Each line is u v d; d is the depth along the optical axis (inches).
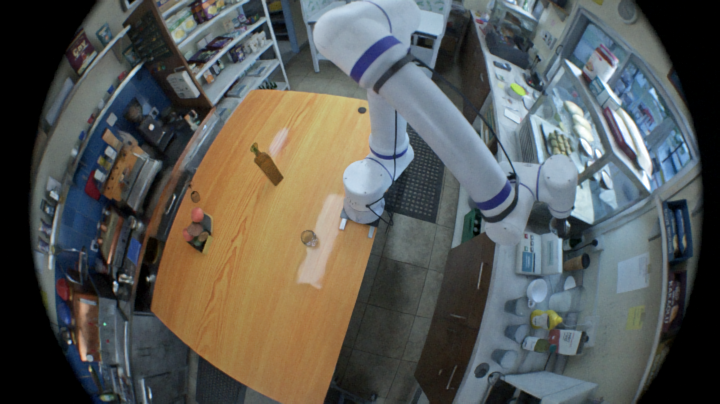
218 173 46.78
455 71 106.74
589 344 16.84
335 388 47.19
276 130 51.18
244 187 45.23
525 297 29.82
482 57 63.97
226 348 31.85
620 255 17.99
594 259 25.28
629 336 8.58
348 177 32.18
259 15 71.74
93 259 24.02
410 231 71.83
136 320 27.97
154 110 41.67
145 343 29.09
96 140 21.91
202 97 44.14
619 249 18.62
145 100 36.64
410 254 69.01
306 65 107.21
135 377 19.08
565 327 26.17
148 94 36.84
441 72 105.32
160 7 17.03
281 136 50.37
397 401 50.00
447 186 78.01
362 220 39.90
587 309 22.48
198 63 43.84
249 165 47.39
